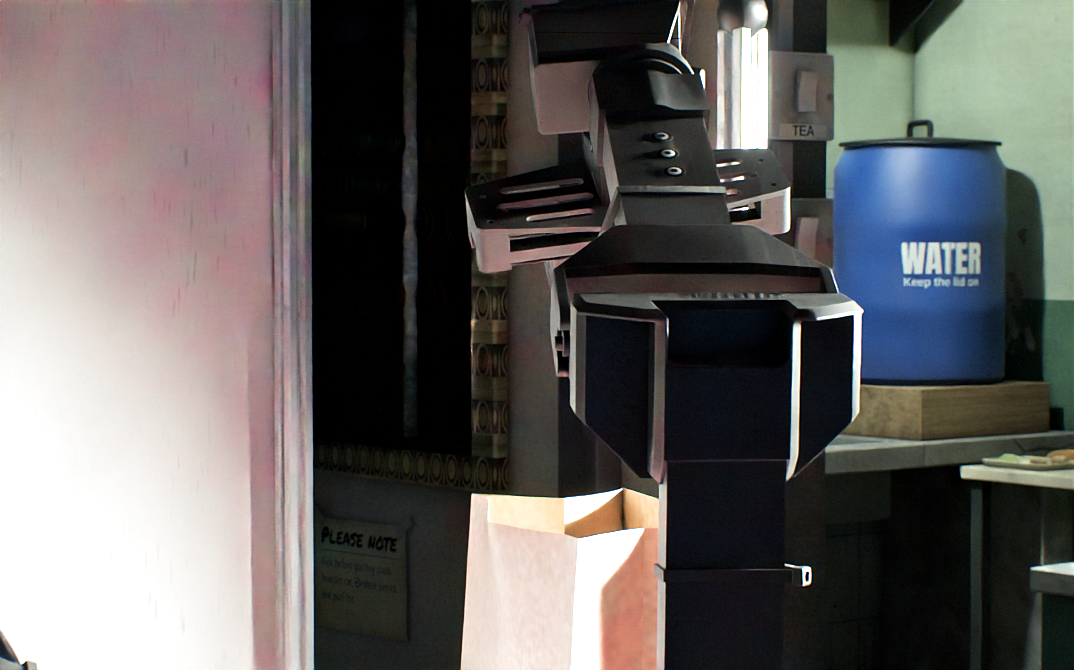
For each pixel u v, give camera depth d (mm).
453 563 2686
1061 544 5812
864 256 5700
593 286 966
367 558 2800
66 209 1776
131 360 1806
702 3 2366
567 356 945
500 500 1418
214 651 1850
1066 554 5823
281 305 1860
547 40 1124
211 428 1844
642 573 1268
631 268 965
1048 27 5858
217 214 1843
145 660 1818
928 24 6142
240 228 1855
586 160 1280
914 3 6046
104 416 1796
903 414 5600
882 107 6122
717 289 970
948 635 6001
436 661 2714
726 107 1453
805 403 905
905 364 5659
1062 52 5828
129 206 1801
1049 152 5865
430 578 2719
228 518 1855
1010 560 5848
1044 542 5778
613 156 1049
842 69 6041
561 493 2496
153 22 1807
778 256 975
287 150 1846
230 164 1848
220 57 1841
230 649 1858
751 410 883
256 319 1865
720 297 942
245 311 1859
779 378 882
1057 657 3501
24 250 1760
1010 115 5952
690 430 883
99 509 1797
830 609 6073
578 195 1261
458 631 2683
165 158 1816
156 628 1822
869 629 6151
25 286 1761
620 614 1256
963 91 6062
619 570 1256
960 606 5970
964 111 6061
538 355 2567
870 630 6153
